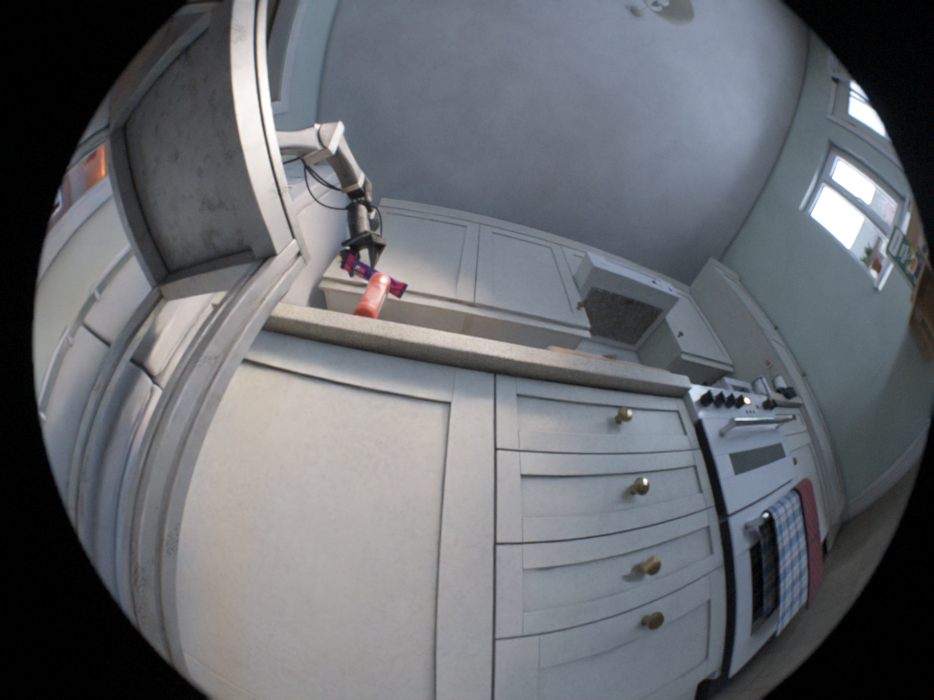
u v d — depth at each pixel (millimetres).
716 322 1527
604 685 150
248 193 177
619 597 265
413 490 340
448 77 1113
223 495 233
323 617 182
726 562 300
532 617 240
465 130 1377
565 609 251
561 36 871
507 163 1538
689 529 354
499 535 317
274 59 581
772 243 1300
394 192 1674
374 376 434
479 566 282
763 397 677
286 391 375
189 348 146
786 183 1029
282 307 422
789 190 1018
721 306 1490
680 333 1283
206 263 257
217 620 95
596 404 515
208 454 257
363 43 864
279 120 881
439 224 1424
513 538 317
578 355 542
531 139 1411
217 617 99
